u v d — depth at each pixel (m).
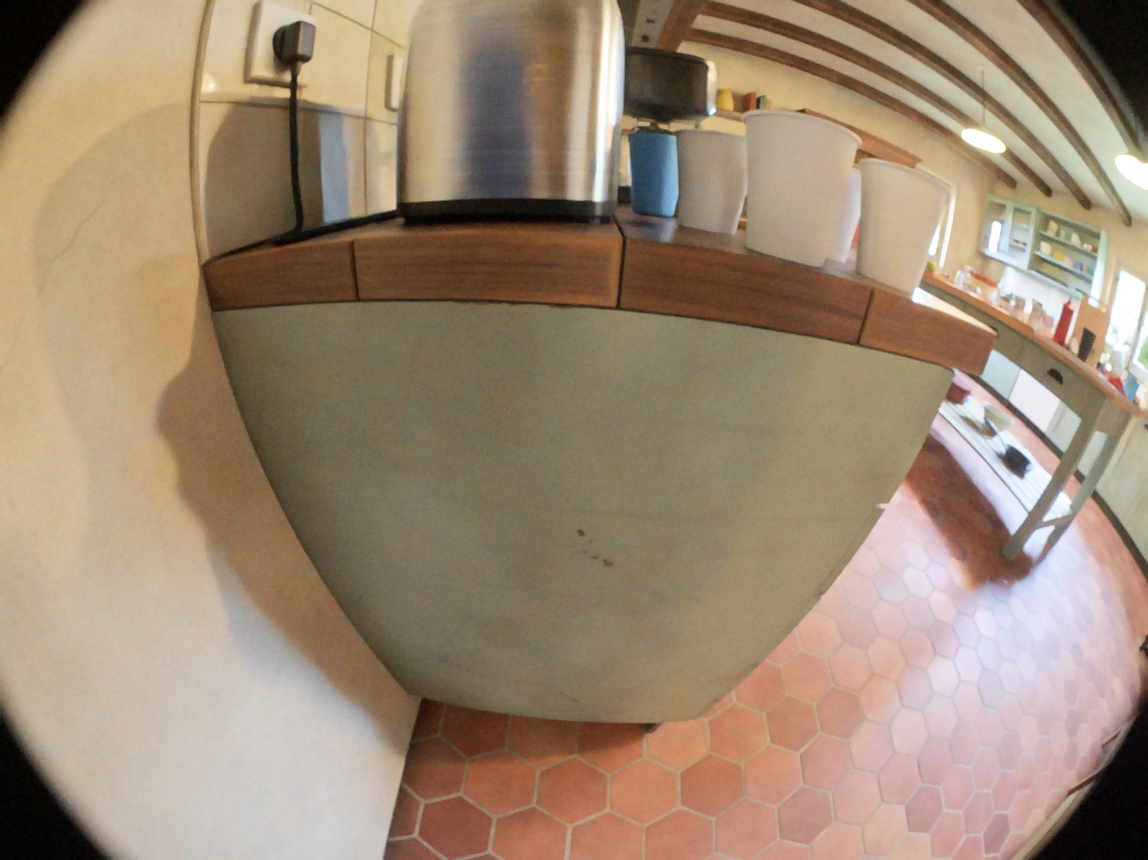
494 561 0.335
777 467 0.260
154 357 0.171
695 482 0.271
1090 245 0.994
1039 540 0.951
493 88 0.185
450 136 0.202
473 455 0.272
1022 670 0.497
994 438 1.334
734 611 0.364
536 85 0.183
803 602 0.356
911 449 0.246
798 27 1.436
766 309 0.202
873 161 0.184
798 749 0.580
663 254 0.193
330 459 0.287
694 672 0.457
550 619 0.385
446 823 0.457
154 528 0.170
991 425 1.262
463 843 0.423
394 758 0.522
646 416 0.245
